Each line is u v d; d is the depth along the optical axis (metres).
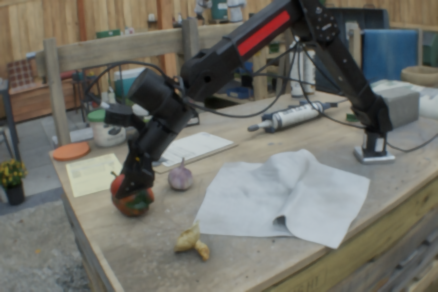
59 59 1.099
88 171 0.875
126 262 0.535
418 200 0.749
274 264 0.515
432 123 1.071
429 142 0.916
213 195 0.723
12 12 4.499
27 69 4.815
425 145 0.898
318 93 1.523
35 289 1.491
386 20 4.209
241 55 0.614
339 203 0.653
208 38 1.394
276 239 0.575
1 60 4.610
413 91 1.077
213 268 0.516
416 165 0.787
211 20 6.191
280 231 0.588
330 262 0.587
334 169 0.760
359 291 0.723
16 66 4.706
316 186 0.719
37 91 4.552
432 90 1.412
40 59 1.061
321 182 0.738
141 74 0.592
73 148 1.022
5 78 4.669
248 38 0.608
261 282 0.481
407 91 1.078
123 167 0.573
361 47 1.986
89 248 0.805
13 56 4.708
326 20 0.636
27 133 4.029
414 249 0.890
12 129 2.880
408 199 0.717
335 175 0.748
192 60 0.621
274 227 0.591
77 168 0.897
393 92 1.068
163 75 0.584
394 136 0.979
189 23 1.264
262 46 0.623
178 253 0.554
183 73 0.617
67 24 5.047
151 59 6.031
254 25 0.606
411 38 2.176
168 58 2.653
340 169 0.803
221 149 0.958
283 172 0.713
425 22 4.676
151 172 0.595
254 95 3.409
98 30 5.377
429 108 1.242
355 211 0.624
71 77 4.888
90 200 0.733
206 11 6.354
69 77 4.848
